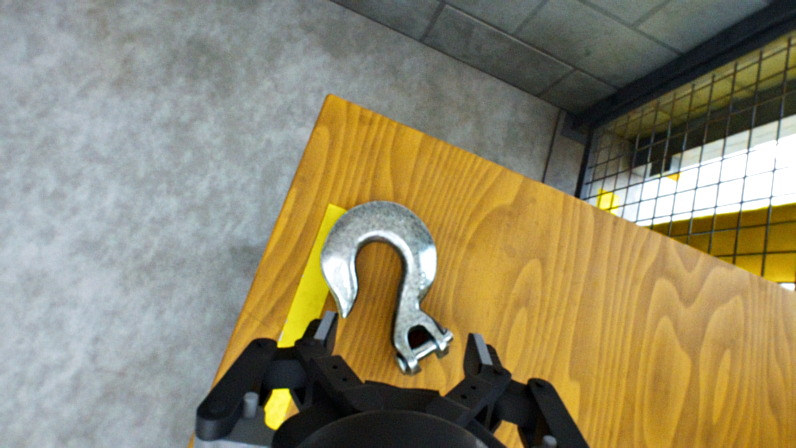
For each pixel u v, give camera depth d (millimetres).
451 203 344
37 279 977
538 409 180
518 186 362
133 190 1058
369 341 310
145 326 1019
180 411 1011
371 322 312
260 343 191
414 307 305
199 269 1070
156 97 1106
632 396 360
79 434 953
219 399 152
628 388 360
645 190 1478
